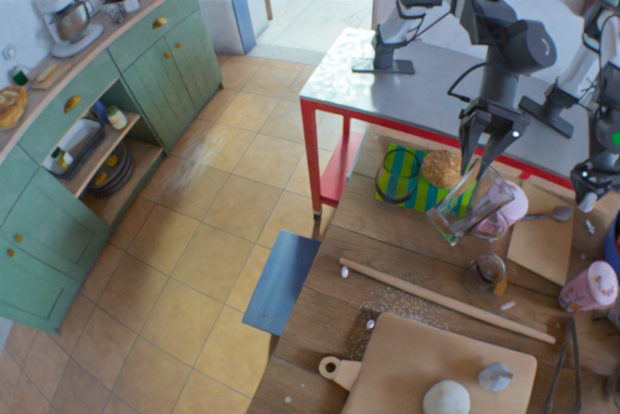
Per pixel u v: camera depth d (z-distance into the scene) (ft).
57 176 4.179
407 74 2.928
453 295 1.908
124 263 4.886
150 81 4.751
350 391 1.627
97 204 5.166
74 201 4.046
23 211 3.193
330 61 3.095
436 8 4.770
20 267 3.297
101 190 5.048
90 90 3.701
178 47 4.916
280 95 6.653
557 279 1.854
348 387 1.638
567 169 2.253
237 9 6.479
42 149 3.260
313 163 3.738
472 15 1.208
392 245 2.121
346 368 1.695
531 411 1.453
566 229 2.036
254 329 4.262
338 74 2.971
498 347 1.656
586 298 1.444
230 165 5.755
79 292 4.643
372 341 1.763
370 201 2.303
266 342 4.161
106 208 5.102
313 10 8.745
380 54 2.788
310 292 1.998
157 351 4.134
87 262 4.584
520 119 1.151
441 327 1.814
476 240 2.084
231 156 5.864
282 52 7.527
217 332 4.260
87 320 4.386
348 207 2.290
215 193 5.464
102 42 3.513
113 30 3.674
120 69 4.064
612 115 1.171
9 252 2.990
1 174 2.727
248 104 6.583
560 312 1.748
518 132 1.140
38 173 3.301
